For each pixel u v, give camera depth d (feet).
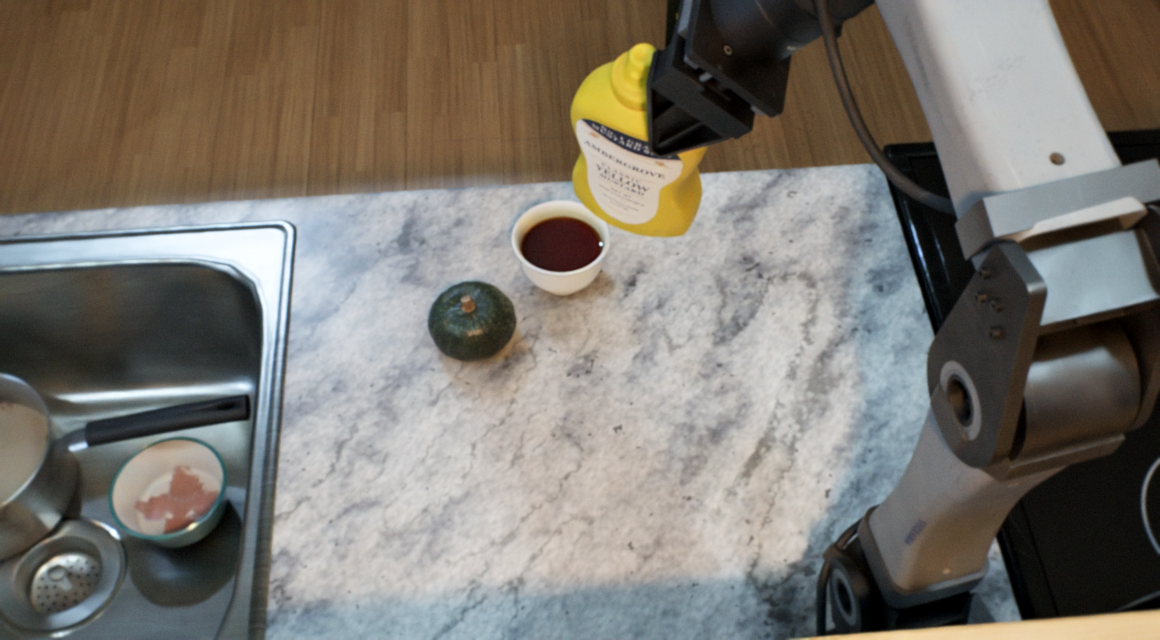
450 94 8.361
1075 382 1.736
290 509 3.105
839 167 3.818
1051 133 1.677
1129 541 3.036
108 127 8.164
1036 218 1.614
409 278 3.551
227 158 7.997
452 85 8.414
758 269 3.575
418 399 3.303
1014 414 1.705
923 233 3.618
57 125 8.174
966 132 1.692
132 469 3.654
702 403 3.298
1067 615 2.920
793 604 2.956
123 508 3.601
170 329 3.800
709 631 2.915
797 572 3.006
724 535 3.065
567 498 3.126
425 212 3.703
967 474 1.941
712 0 2.283
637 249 3.619
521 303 3.498
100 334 3.794
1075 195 1.628
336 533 3.066
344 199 3.731
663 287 3.534
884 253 3.612
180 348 3.873
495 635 2.908
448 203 3.725
